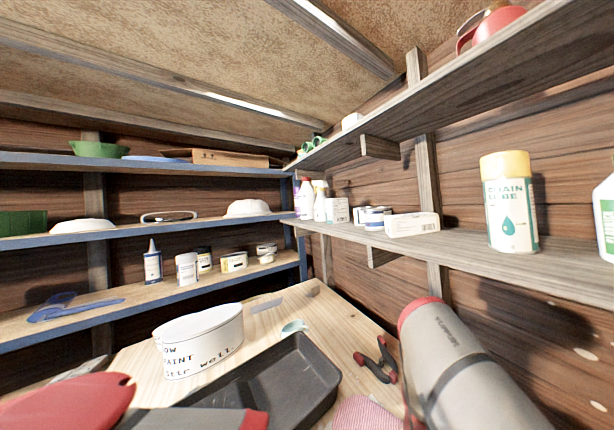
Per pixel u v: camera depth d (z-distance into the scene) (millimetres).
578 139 285
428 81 244
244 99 626
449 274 464
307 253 1272
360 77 556
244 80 555
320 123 824
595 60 216
